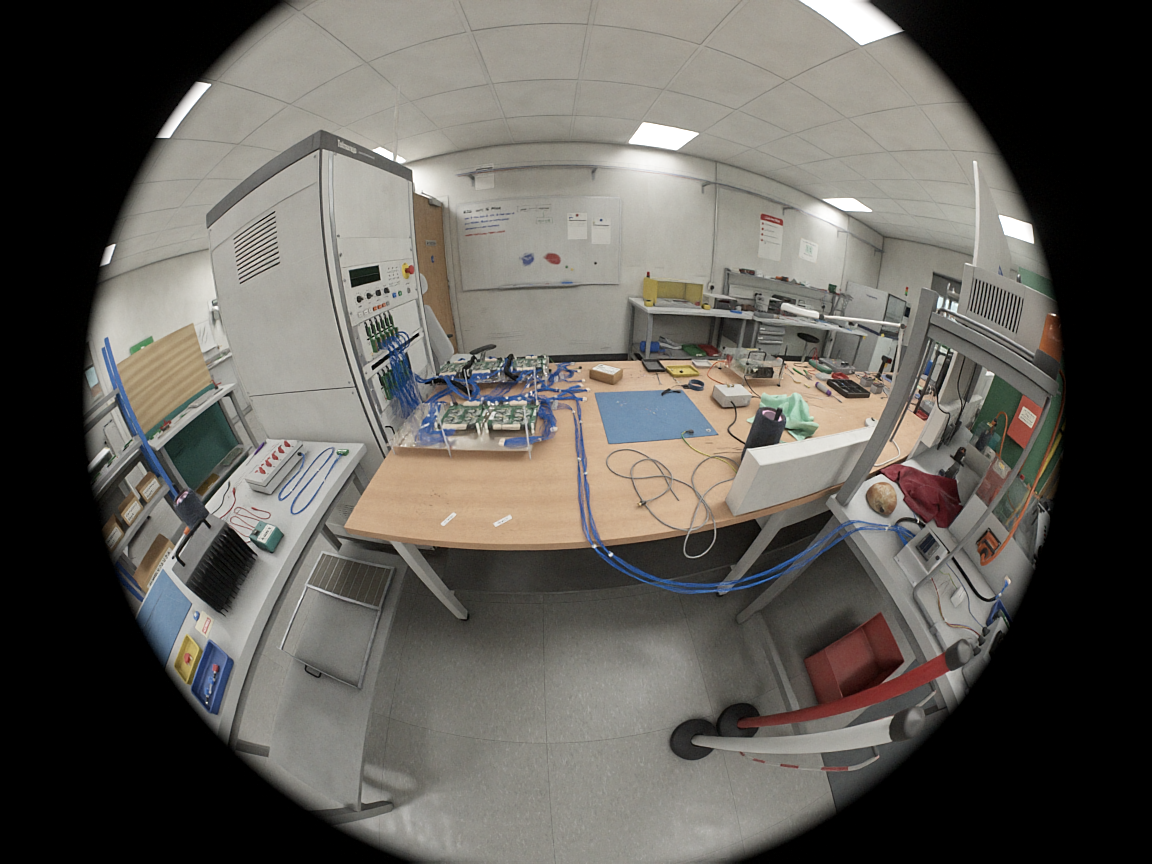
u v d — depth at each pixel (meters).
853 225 2.518
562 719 0.567
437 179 2.258
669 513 0.536
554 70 0.980
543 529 0.511
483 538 0.485
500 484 0.618
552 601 1.021
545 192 2.471
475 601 0.994
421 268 2.161
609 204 2.561
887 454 0.586
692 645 0.793
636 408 0.909
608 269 2.916
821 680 0.442
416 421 0.780
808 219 2.568
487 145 2.111
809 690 0.456
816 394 0.987
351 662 0.484
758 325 2.547
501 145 2.158
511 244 2.709
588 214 2.607
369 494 0.553
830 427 0.762
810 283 3.030
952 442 0.534
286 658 0.458
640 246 2.815
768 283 3.044
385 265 0.789
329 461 0.638
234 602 0.192
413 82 0.831
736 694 0.561
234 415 2.026
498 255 2.753
